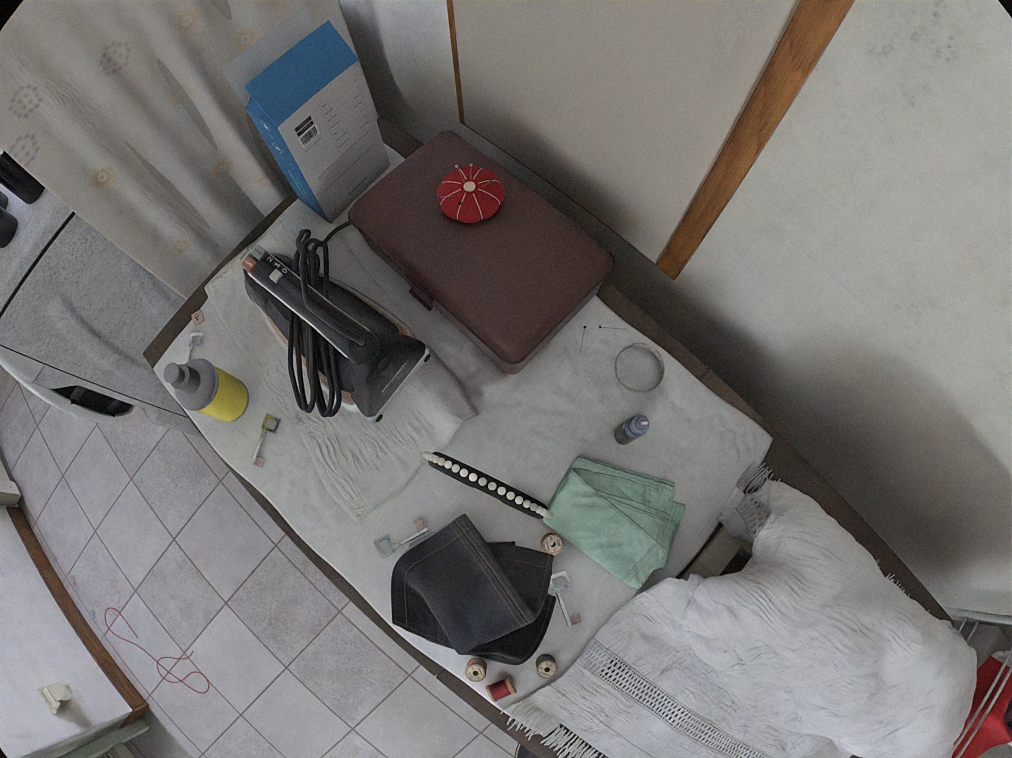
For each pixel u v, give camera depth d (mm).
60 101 392
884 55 277
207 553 1361
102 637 1284
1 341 563
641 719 602
